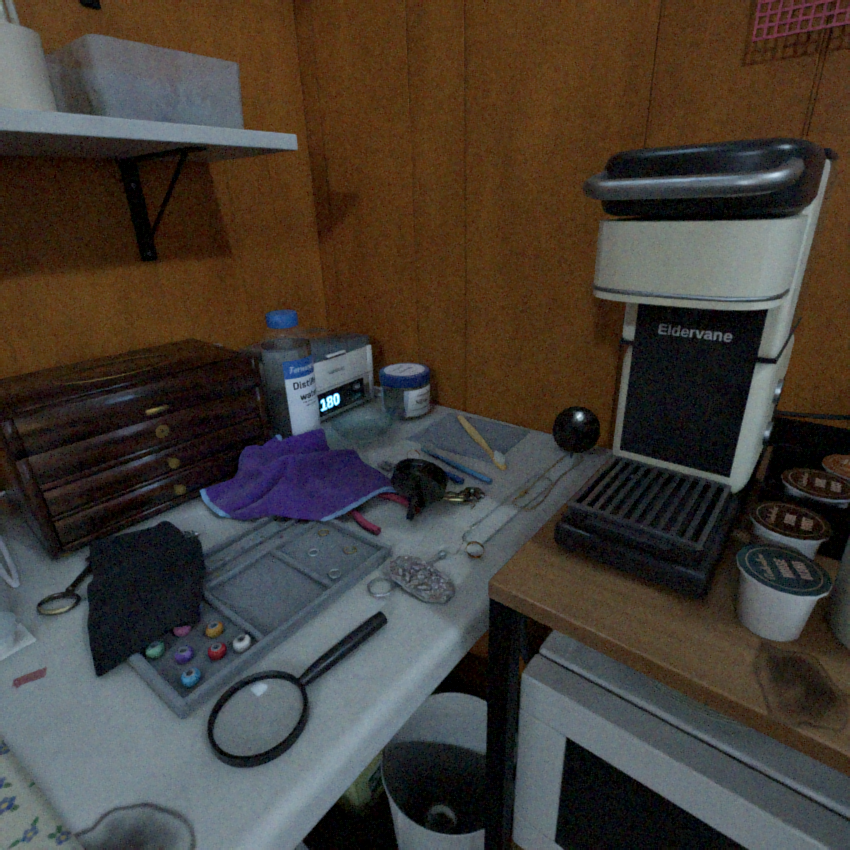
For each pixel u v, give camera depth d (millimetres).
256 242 872
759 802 337
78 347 700
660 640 329
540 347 749
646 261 312
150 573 463
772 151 263
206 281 819
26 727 351
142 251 732
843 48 461
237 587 467
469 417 827
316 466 626
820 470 427
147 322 763
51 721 355
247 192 840
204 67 746
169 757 329
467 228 761
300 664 393
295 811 303
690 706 386
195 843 283
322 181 915
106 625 411
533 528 546
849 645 313
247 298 882
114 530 549
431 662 397
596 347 696
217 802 303
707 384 404
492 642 408
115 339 734
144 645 393
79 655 407
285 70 844
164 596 435
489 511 578
